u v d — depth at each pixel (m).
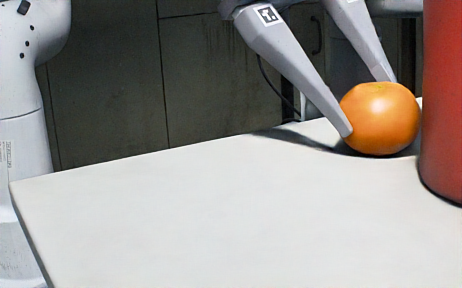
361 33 0.470
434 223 0.327
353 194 0.375
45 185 0.420
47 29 0.592
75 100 1.798
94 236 0.340
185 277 0.291
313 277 0.284
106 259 0.313
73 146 1.834
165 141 1.970
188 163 0.448
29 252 0.570
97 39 1.778
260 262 0.301
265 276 0.288
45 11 0.602
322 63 2.165
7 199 0.571
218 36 1.954
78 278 0.294
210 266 0.301
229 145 0.483
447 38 0.322
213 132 2.041
